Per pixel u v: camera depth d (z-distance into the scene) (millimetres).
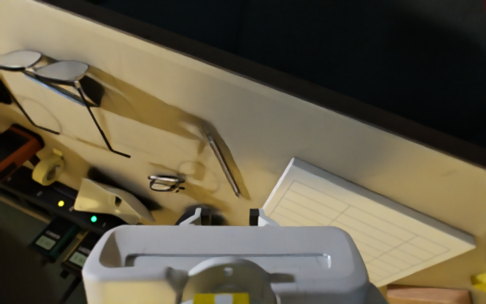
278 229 223
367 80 969
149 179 442
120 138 389
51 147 492
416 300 375
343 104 246
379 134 239
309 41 947
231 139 309
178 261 188
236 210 413
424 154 236
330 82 1024
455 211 268
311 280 169
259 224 262
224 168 341
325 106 240
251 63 263
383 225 299
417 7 773
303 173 286
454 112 938
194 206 452
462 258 312
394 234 303
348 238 213
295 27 931
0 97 414
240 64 258
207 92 274
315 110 245
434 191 260
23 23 297
